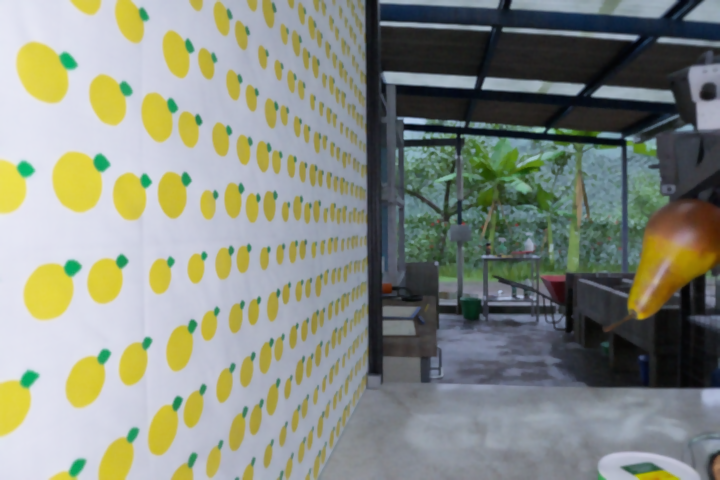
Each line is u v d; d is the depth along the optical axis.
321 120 0.784
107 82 0.289
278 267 0.584
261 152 0.533
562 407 1.040
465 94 5.139
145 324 0.326
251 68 0.506
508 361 4.656
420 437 0.904
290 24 0.631
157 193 0.341
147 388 0.327
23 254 0.230
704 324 2.906
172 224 0.360
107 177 0.290
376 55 1.198
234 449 0.459
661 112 4.905
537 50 4.207
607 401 1.068
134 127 0.316
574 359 4.676
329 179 0.835
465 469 0.779
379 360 1.211
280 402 0.586
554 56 4.318
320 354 0.769
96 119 0.280
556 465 0.784
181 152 0.372
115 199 0.297
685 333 3.130
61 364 0.253
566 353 4.904
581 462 0.791
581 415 0.992
